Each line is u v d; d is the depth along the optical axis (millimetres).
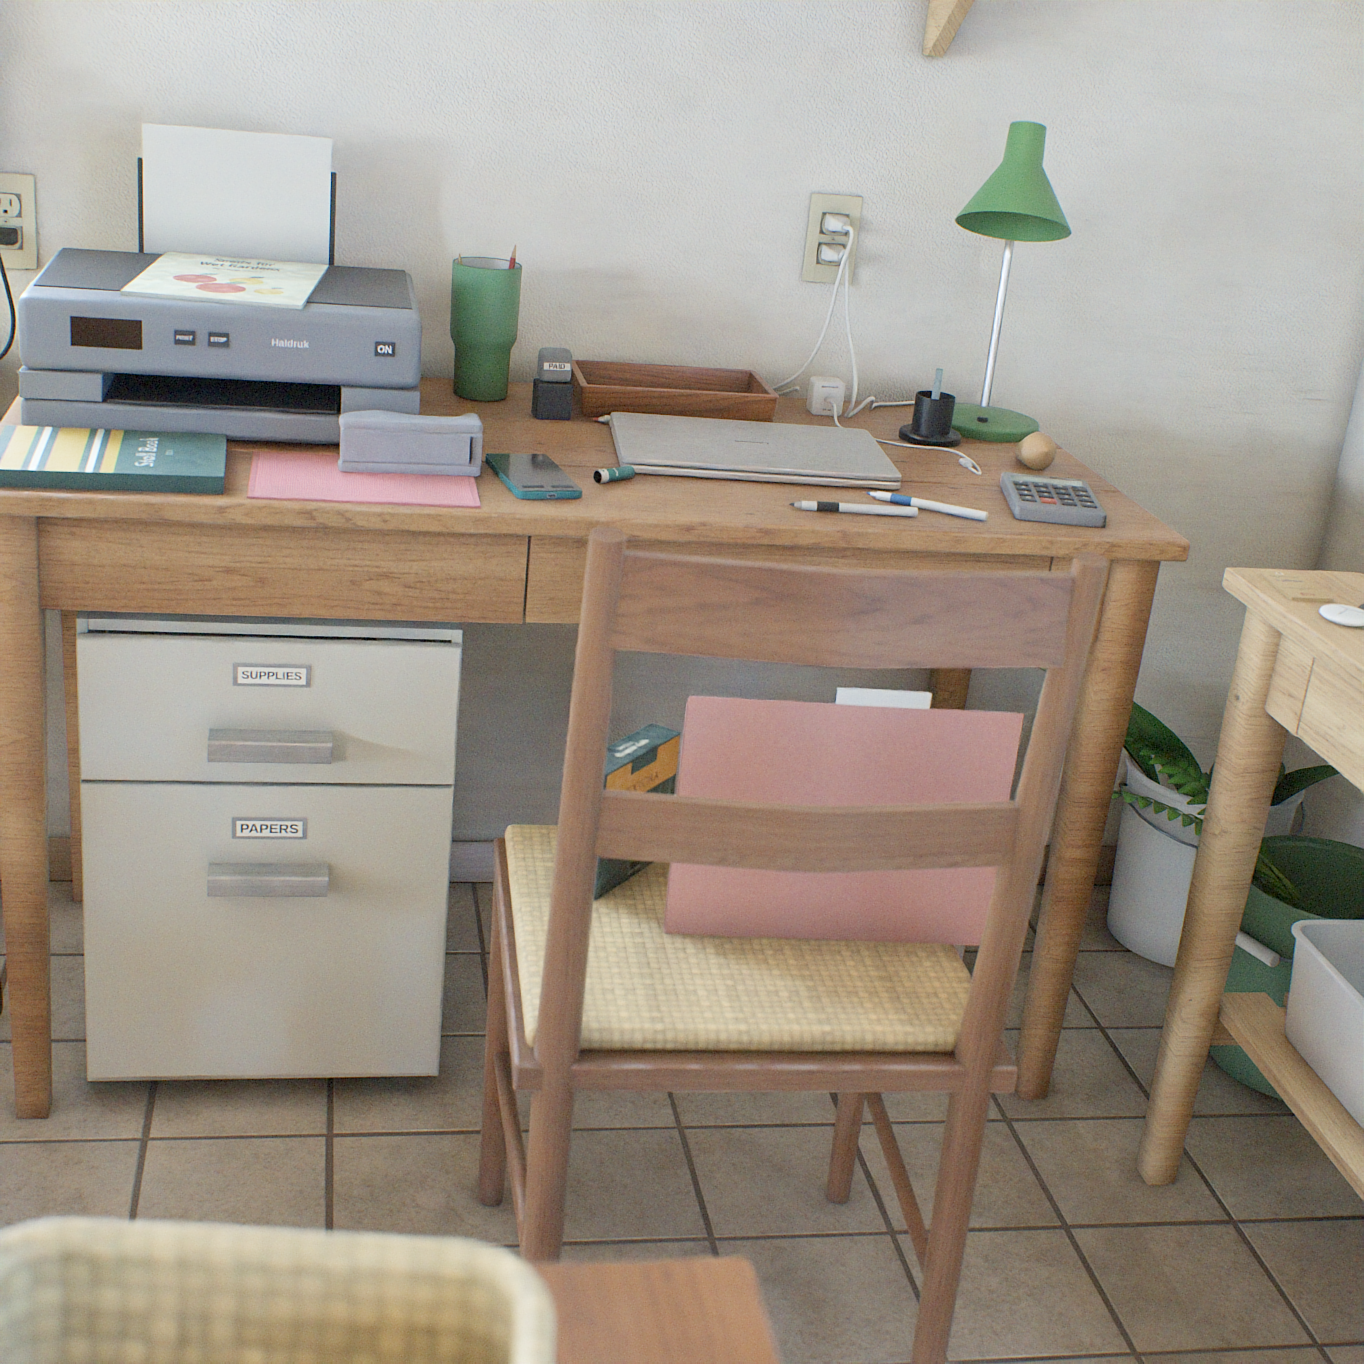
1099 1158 2232
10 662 1898
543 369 2260
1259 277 2604
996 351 2462
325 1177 2061
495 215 2396
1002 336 2572
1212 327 2620
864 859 1462
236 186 2222
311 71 2294
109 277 2070
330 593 1944
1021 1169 2197
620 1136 2182
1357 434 2686
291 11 2265
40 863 1989
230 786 2023
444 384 2405
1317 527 2766
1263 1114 2357
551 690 2656
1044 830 1484
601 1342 780
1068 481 2178
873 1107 1939
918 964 1707
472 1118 2188
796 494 2075
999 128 2464
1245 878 2046
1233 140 2524
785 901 1714
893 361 2559
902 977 1682
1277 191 2561
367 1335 729
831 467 2128
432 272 2409
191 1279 719
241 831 2042
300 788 2037
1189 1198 2175
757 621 1353
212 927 2081
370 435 1964
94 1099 2152
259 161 2216
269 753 1979
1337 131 2544
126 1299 722
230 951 2096
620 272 2450
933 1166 2186
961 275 2530
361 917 2108
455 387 2348
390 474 1985
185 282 2066
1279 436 2700
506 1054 1964
